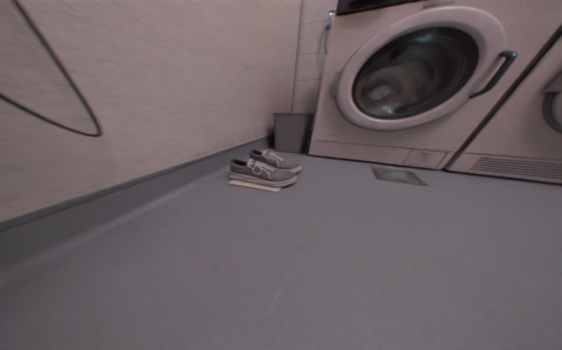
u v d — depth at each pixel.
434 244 0.305
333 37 0.572
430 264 0.264
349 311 0.201
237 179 0.553
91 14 0.248
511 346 0.172
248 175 0.535
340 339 0.176
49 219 0.261
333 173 0.646
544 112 0.485
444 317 0.196
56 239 0.274
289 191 0.497
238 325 0.186
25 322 0.186
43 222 0.256
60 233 0.277
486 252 0.289
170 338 0.175
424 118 0.565
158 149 0.398
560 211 0.413
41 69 0.220
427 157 0.663
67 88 0.245
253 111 0.776
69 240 0.288
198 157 0.527
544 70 0.441
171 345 0.170
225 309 0.201
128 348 0.167
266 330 0.182
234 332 0.180
